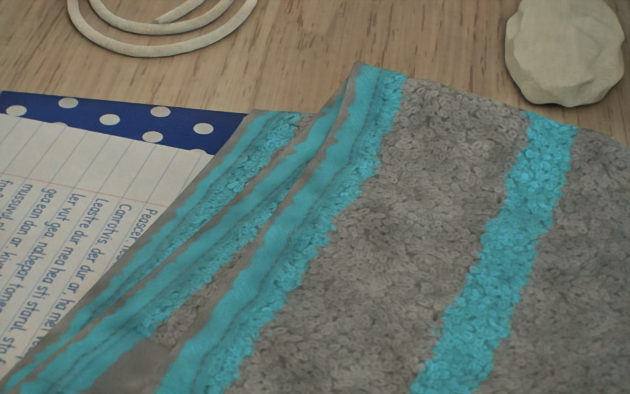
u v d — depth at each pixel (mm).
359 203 315
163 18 448
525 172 326
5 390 278
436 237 306
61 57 428
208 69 428
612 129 414
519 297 290
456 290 290
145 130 394
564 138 332
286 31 454
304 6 471
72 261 339
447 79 434
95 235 349
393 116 340
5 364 306
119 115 400
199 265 303
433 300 287
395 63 440
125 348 278
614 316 283
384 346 273
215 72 427
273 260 295
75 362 275
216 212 332
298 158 339
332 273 292
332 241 302
